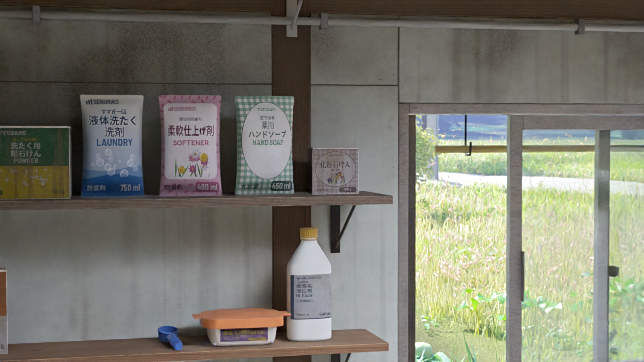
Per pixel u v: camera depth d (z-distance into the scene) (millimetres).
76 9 2457
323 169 2459
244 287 2566
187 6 2510
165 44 2500
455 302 12094
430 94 2649
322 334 2472
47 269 2465
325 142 2596
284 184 2465
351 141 2609
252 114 2428
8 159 2281
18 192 2287
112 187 2377
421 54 2640
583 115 2774
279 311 2481
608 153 2833
